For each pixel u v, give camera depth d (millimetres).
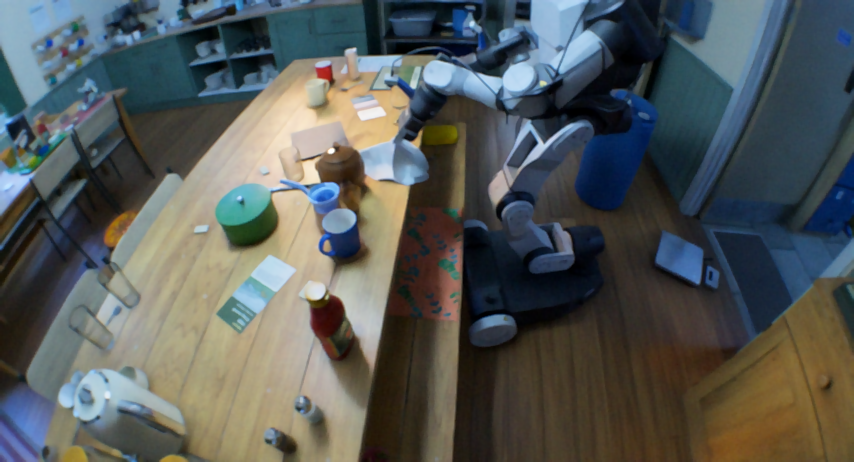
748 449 750
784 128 1419
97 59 2631
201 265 853
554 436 1214
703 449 980
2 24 1269
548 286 1510
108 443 367
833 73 1080
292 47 2774
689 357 1387
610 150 1783
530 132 1128
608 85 866
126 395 414
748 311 1512
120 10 2585
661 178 2316
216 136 2768
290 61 2874
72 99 2423
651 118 1679
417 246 1306
